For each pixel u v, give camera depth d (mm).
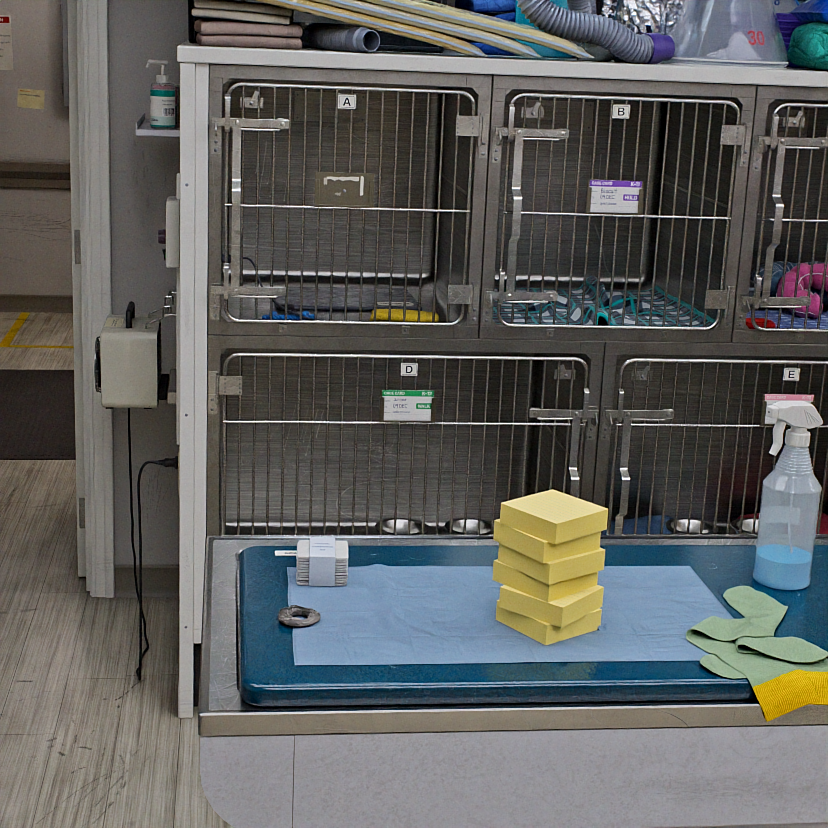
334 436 4308
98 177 4121
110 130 4103
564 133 3419
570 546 1932
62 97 8235
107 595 4446
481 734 1820
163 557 4454
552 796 1855
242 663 1851
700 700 1864
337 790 1817
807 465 2138
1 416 6328
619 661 1899
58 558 4745
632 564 2245
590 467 3678
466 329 3543
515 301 3517
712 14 3473
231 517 4336
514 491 4422
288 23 3377
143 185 4154
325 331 3504
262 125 3333
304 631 1947
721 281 3572
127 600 4433
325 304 3773
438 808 1840
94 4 3997
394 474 4362
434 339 3541
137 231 4186
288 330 3492
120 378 3808
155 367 3812
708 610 2077
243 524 4343
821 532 4281
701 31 3482
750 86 3469
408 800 1832
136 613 4341
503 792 1845
